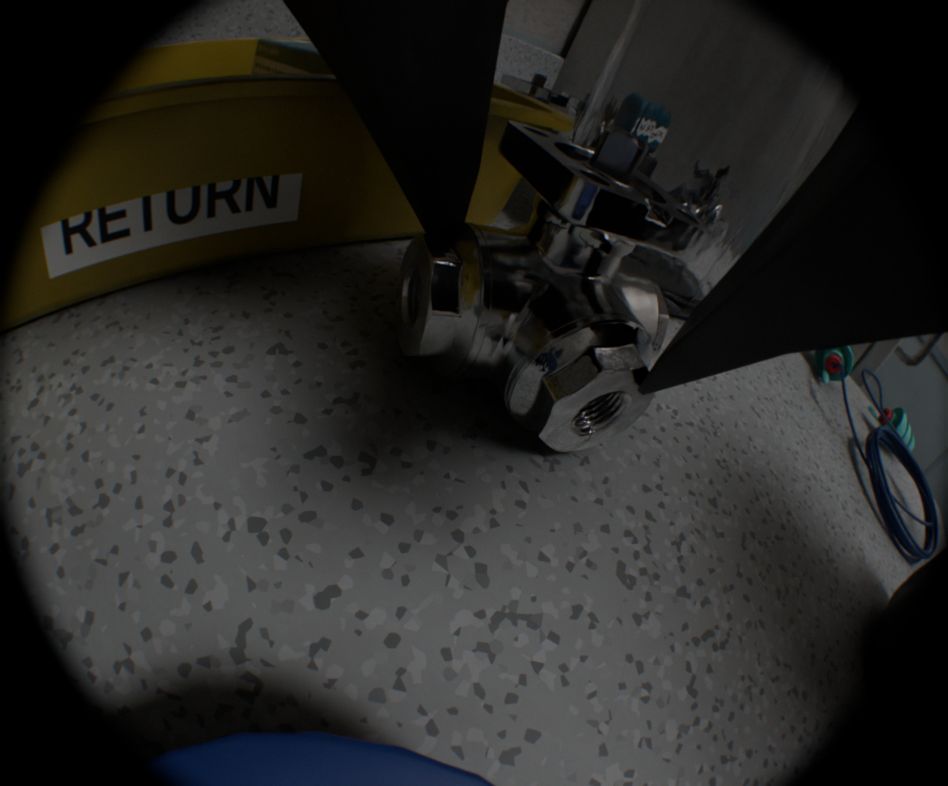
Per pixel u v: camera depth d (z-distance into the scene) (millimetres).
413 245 89
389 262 128
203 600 53
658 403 127
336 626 59
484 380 107
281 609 58
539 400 83
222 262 101
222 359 84
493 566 75
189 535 59
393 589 67
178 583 53
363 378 94
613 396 91
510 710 58
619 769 54
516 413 90
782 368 196
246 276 103
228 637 51
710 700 66
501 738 54
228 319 92
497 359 87
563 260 83
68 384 63
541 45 358
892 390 598
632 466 104
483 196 139
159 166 65
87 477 55
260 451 74
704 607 82
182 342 83
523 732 56
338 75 59
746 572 93
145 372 74
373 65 54
